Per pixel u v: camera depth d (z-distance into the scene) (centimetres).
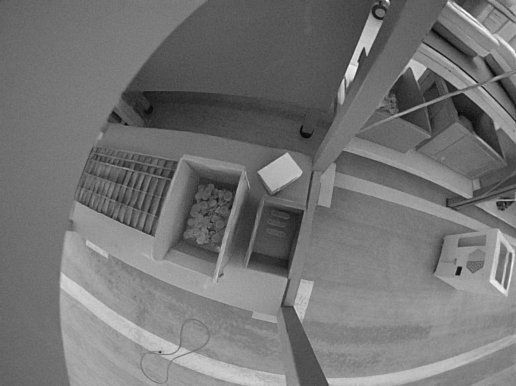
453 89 38.5
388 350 50.9
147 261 45.8
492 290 27.0
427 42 15.7
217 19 29.7
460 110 44.2
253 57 39.9
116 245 47.2
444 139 38.6
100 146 52.8
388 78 16.9
